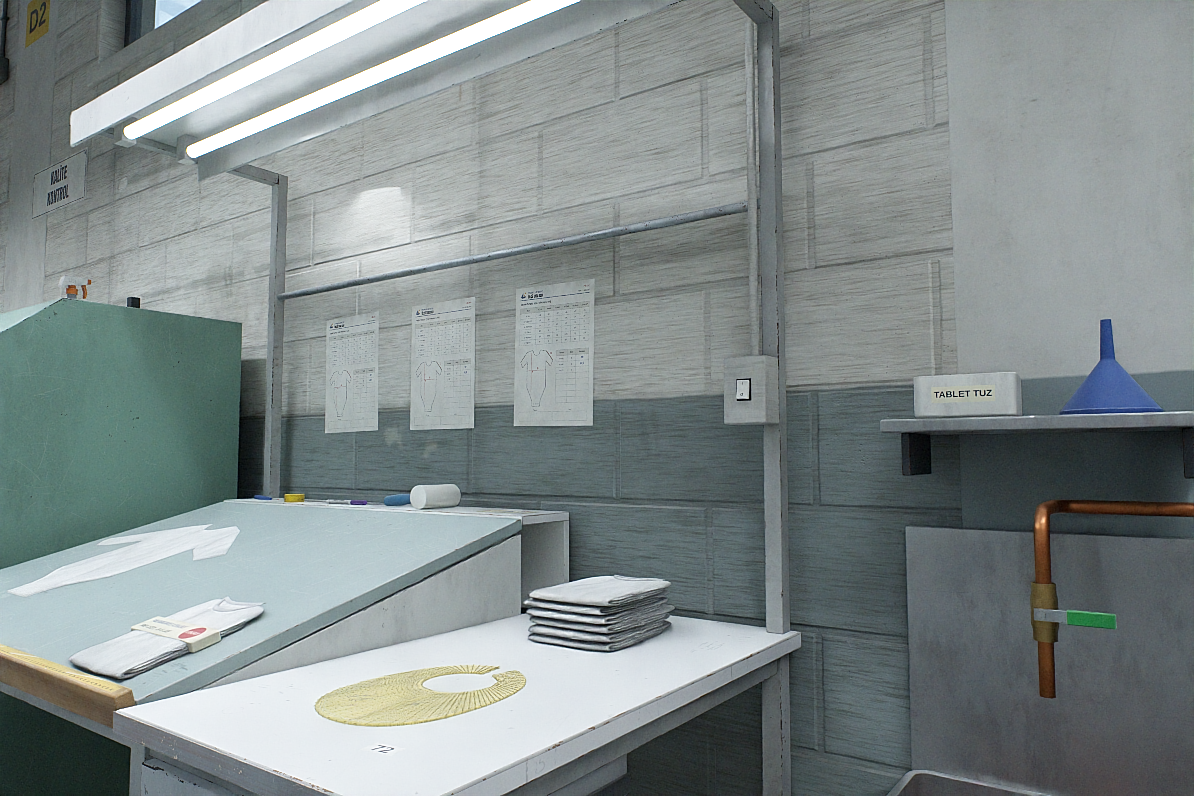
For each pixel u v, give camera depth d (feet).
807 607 4.452
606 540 5.246
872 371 4.323
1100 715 3.583
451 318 6.180
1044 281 3.865
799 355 4.563
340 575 4.330
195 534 5.748
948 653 3.960
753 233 4.482
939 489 4.091
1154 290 3.608
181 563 5.047
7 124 11.747
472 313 6.054
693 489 4.902
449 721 2.906
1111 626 3.007
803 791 4.404
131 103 5.374
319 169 7.275
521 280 5.798
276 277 7.236
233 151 6.374
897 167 4.308
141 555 5.369
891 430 3.699
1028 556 3.784
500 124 6.011
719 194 4.916
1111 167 3.731
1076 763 3.624
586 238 5.264
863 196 4.404
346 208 7.018
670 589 4.954
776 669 4.250
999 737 3.809
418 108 6.553
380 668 3.638
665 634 4.332
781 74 4.724
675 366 5.025
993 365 3.973
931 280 4.182
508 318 5.850
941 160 4.180
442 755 2.574
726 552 4.751
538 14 4.272
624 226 5.094
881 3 4.409
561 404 5.516
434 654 3.897
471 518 5.131
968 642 3.911
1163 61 3.637
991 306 3.994
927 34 4.265
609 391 5.301
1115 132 3.730
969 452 4.013
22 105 11.435
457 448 6.071
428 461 6.244
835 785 4.306
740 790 4.615
